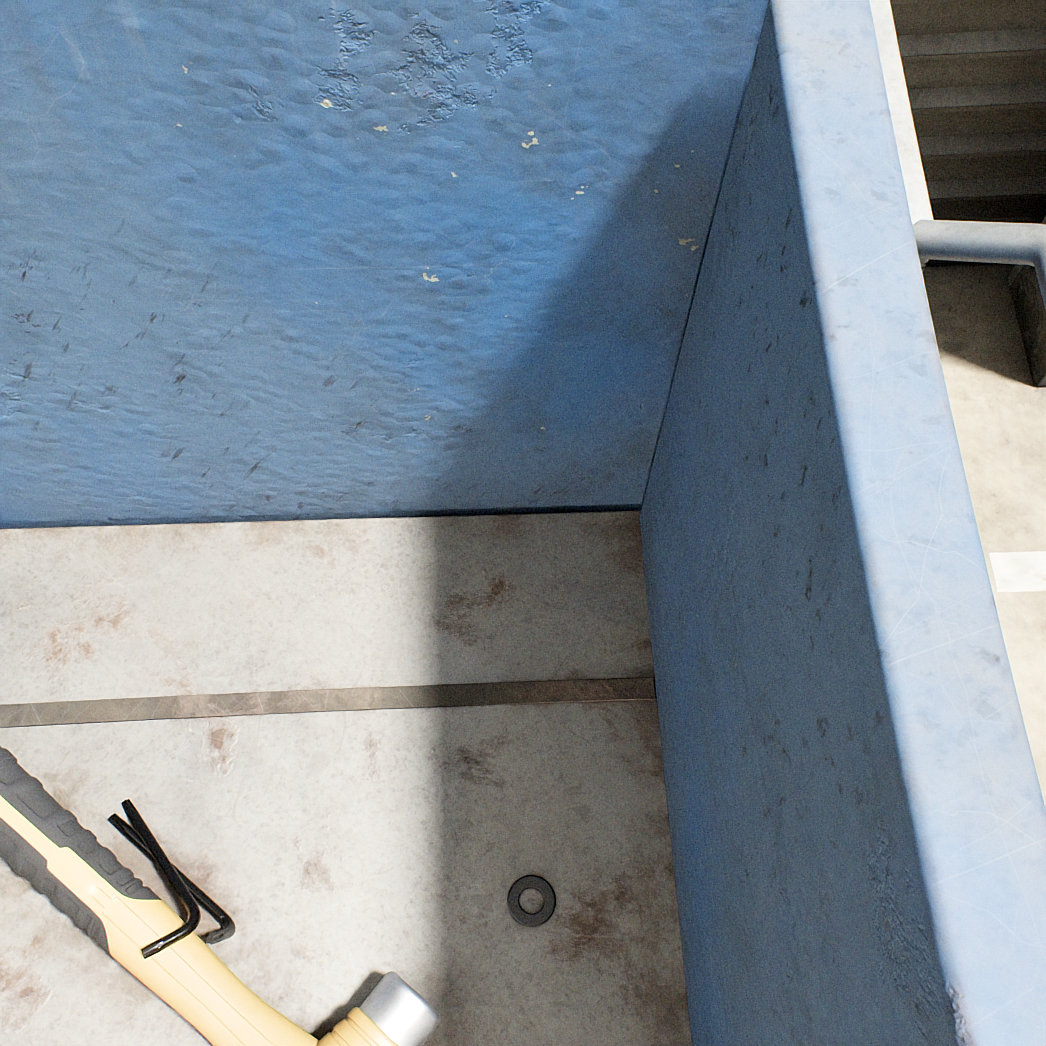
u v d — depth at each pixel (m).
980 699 0.294
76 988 0.602
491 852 0.632
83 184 0.468
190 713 0.657
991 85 1.450
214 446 0.640
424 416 0.622
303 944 0.612
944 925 0.273
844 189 0.358
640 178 0.476
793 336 0.368
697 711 0.544
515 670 0.673
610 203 0.487
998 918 0.274
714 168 0.473
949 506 0.316
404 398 0.607
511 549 0.704
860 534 0.313
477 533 0.707
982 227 0.397
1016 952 0.271
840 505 0.326
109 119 0.440
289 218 0.487
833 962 0.351
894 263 0.347
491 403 0.614
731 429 0.456
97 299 0.529
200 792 0.641
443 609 0.687
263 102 0.435
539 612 0.688
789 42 0.381
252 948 0.610
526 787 0.646
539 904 0.622
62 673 0.666
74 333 0.549
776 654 0.399
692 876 0.573
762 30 0.400
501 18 0.407
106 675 0.666
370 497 0.698
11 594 0.685
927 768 0.287
